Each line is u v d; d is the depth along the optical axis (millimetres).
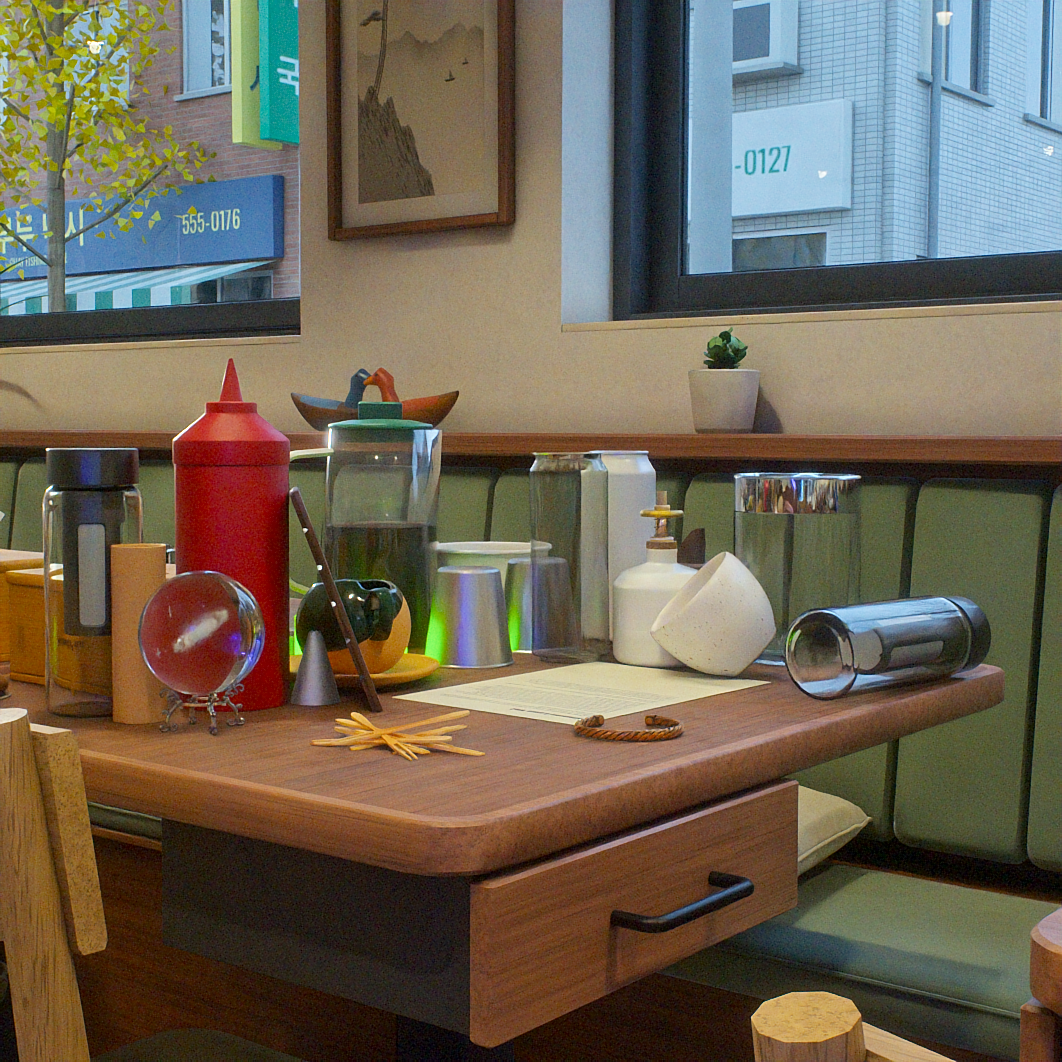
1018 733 1720
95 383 2856
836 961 1491
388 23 2391
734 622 1239
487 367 2318
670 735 1028
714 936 983
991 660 1737
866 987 1465
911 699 1191
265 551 1125
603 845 892
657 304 2340
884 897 1679
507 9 2243
